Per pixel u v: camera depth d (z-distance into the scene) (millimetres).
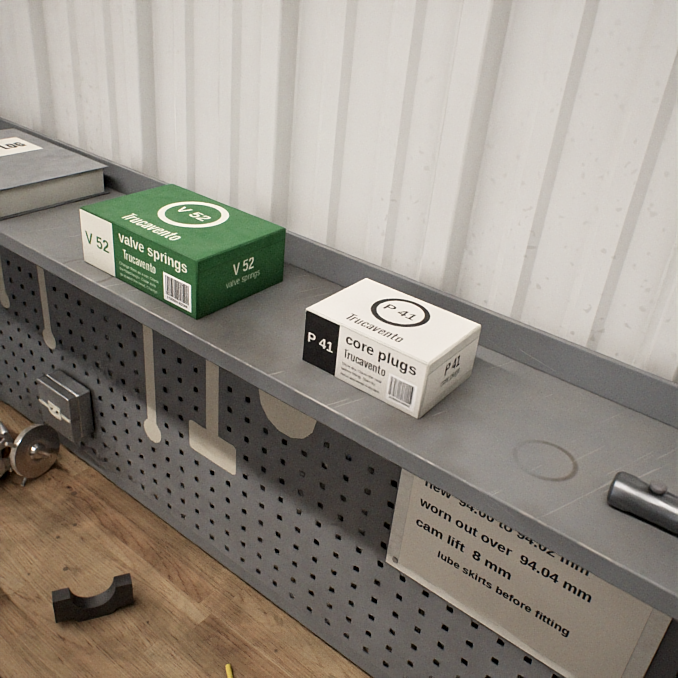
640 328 714
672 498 540
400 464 617
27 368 1502
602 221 693
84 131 1173
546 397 696
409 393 641
